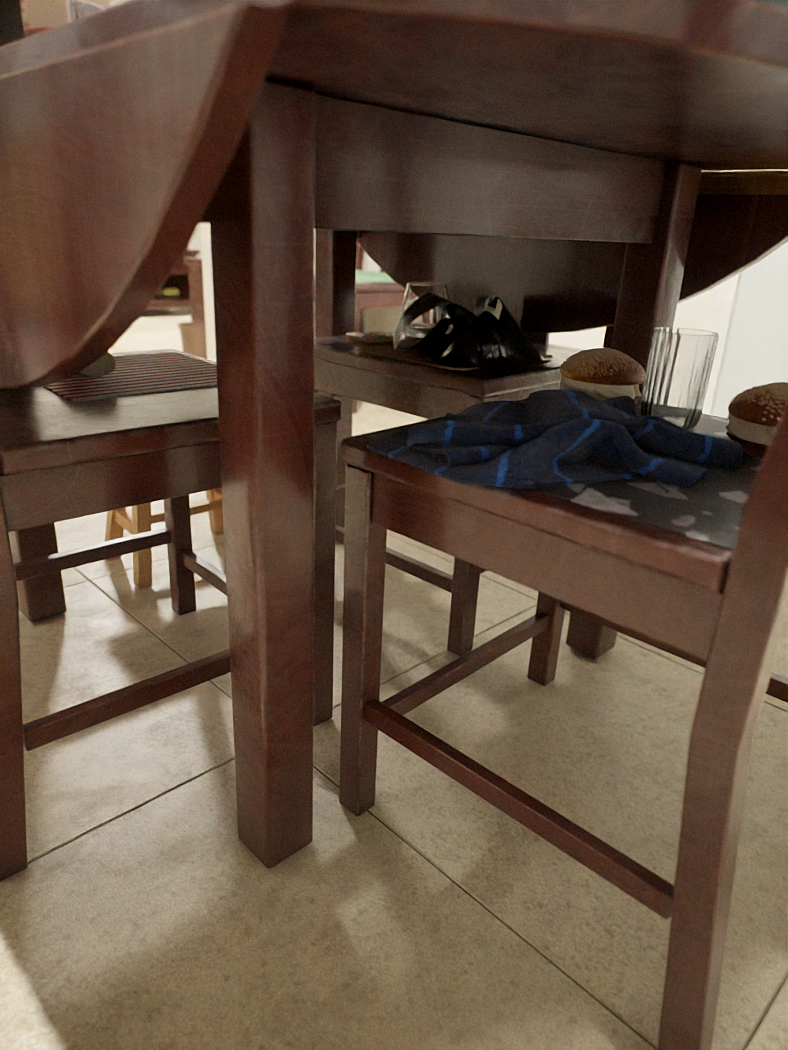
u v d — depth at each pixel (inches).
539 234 31.48
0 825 28.90
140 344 154.99
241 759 29.91
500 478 23.07
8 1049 23.82
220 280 22.91
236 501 25.37
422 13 13.69
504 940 28.30
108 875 30.25
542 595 42.63
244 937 27.92
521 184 29.73
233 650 28.16
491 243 52.21
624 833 33.68
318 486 34.62
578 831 25.28
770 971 27.60
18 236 22.36
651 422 24.96
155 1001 25.49
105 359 34.68
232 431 24.49
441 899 29.90
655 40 14.93
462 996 26.15
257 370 22.80
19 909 28.60
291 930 28.28
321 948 27.64
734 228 40.53
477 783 27.78
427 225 26.88
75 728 30.19
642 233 37.10
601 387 33.05
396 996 26.04
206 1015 25.12
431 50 16.30
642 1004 26.18
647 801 35.67
